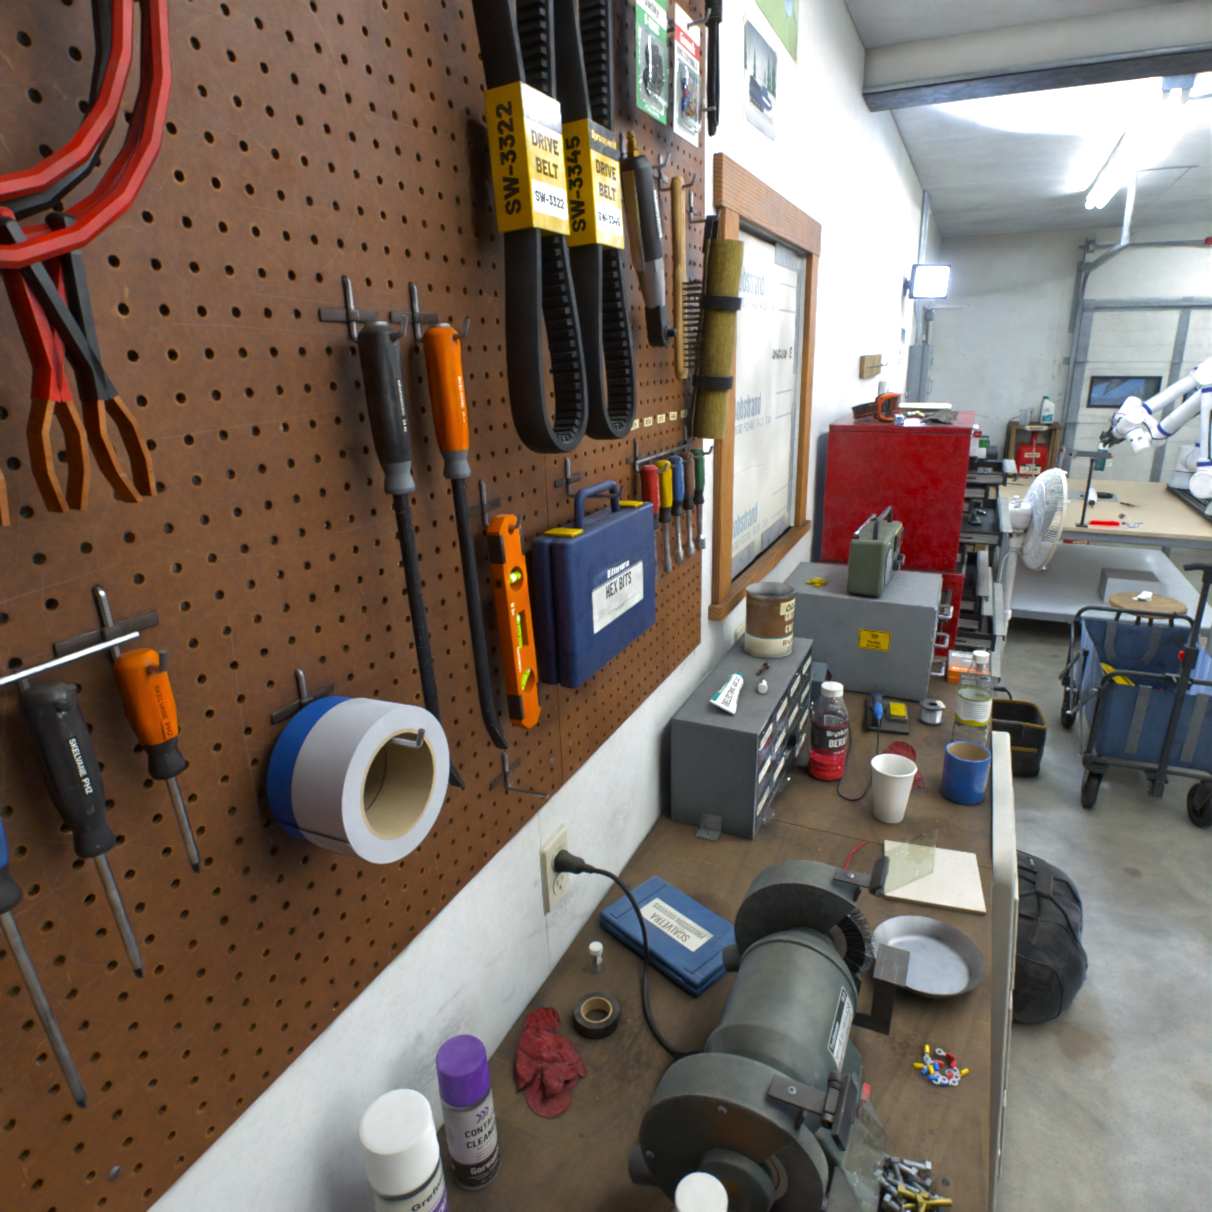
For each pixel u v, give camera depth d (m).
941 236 6.719
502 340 0.750
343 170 0.543
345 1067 0.697
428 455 0.669
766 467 1.913
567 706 0.975
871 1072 0.898
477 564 0.757
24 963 0.376
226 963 0.531
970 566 2.857
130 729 0.448
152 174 0.419
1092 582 4.963
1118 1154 1.655
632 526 0.935
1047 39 2.239
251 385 0.497
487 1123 0.762
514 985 0.984
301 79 0.500
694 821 1.386
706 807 1.365
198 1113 0.521
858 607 1.834
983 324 6.841
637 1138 0.829
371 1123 0.649
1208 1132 1.688
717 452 1.471
